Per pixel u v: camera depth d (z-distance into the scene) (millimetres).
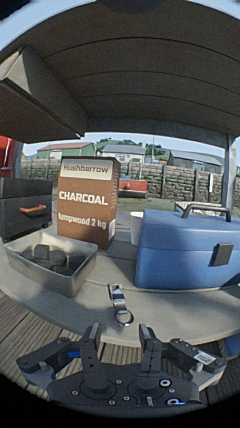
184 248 232
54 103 307
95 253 300
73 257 281
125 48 185
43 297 162
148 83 322
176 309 185
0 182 245
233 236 225
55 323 125
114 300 195
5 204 266
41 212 443
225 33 74
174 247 234
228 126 460
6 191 267
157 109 475
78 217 417
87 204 412
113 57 216
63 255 279
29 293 156
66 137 536
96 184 405
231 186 541
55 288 182
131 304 199
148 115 537
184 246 232
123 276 289
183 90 326
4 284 141
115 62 236
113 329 136
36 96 225
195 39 124
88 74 282
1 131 346
